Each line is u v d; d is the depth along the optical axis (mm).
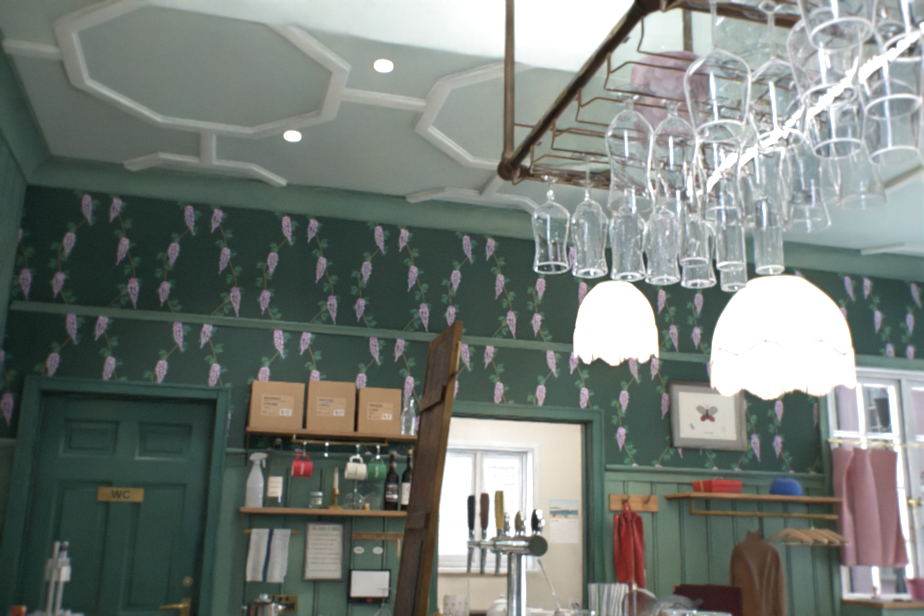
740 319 3621
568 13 2539
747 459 5520
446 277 5281
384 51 3662
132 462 4693
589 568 5150
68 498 4580
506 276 5383
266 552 4594
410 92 3992
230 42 3618
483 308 5296
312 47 3594
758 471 5474
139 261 4839
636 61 1478
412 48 3636
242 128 4355
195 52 3697
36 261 4701
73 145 4602
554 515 7760
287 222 5105
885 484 5591
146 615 4543
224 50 3678
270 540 4617
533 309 5379
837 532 5499
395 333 5098
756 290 3663
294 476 4614
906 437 5944
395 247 5241
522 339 5315
